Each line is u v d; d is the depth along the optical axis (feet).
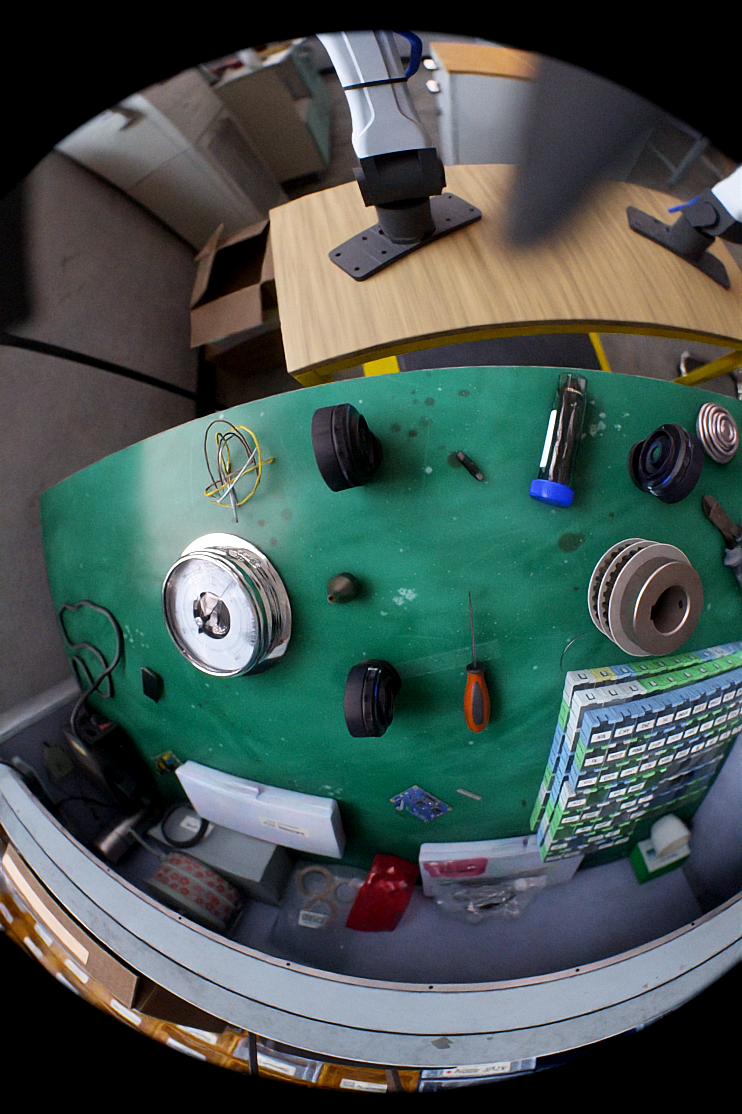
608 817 0.802
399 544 0.942
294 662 1.067
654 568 0.641
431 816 1.093
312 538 0.980
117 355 2.005
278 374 3.495
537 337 2.278
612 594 0.727
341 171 2.657
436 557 0.932
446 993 0.227
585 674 0.886
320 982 0.262
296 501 0.968
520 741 0.993
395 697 1.030
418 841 1.163
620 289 0.761
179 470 1.019
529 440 0.833
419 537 0.930
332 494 0.947
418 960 0.739
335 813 1.119
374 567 0.965
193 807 1.356
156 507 1.062
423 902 1.134
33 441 1.338
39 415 1.340
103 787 1.168
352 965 0.714
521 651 0.939
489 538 0.899
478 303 0.889
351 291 0.944
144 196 1.166
